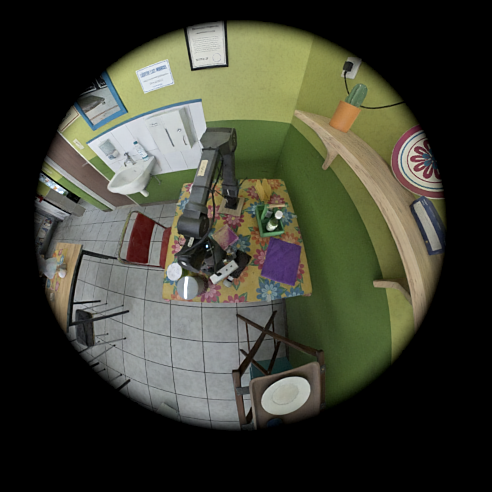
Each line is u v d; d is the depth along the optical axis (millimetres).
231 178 442
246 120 676
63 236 1284
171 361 709
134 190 773
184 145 716
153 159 825
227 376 674
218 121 671
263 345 837
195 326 918
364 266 278
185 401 474
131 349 694
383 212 117
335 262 425
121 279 1070
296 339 662
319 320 468
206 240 270
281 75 385
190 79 389
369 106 162
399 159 127
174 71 326
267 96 515
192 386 588
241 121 682
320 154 465
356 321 258
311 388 210
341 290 368
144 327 850
